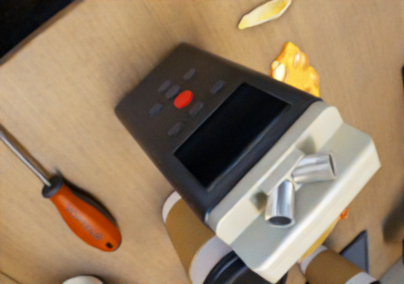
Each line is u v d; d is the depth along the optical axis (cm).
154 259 31.4
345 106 35.6
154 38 23.1
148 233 29.8
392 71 37.5
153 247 30.7
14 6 86.9
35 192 23.3
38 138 22.0
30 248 24.8
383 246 57.0
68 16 19.9
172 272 33.3
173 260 32.6
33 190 23.2
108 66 22.4
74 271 27.7
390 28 34.4
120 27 21.7
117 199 26.9
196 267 22.5
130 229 28.7
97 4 20.4
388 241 57.3
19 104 20.5
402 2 33.8
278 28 27.5
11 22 88.3
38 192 23.5
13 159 21.7
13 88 20.0
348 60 33.0
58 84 21.3
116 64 22.6
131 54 22.8
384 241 56.2
